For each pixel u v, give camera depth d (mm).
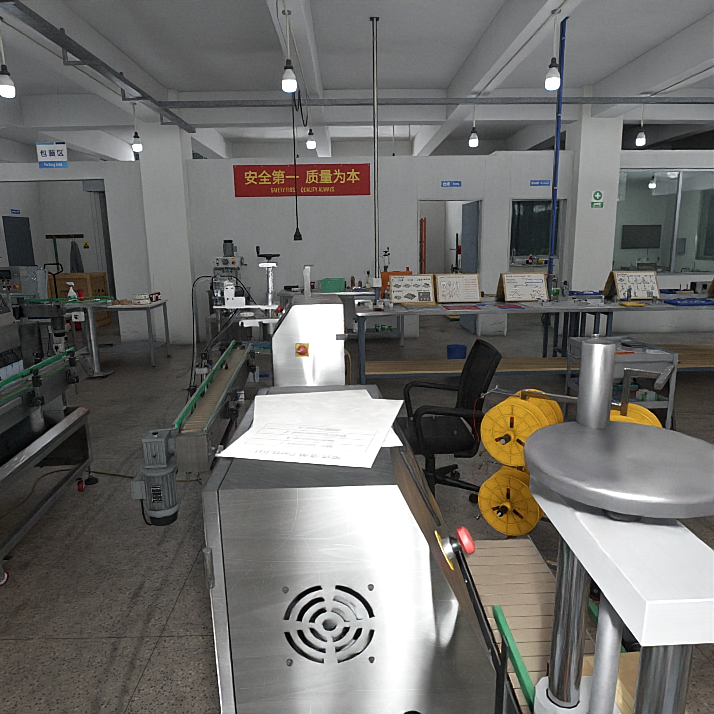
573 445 345
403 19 5257
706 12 5130
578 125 7871
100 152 10145
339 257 8284
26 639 2143
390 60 6480
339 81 7318
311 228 8182
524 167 8069
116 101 6426
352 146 11888
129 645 2109
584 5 4970
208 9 4943
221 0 4762
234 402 2947
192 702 1841
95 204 11919
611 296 5906
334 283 7731
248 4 4857
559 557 413
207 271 8280
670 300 5521
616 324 8614
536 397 2563
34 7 4260
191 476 3637
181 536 2895
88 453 3502
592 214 8034
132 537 2890
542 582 1275
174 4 4819
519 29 4496
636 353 3577
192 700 1850
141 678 1946
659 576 277
